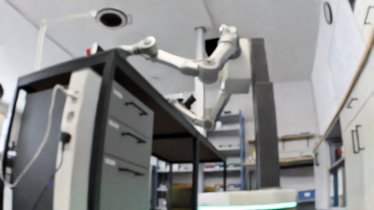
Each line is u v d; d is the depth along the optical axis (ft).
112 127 3.149
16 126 24.256
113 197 2.959
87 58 3.243
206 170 14.815
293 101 16.088
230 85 5.465
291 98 16.202
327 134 6.827
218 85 17.827
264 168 4.469
